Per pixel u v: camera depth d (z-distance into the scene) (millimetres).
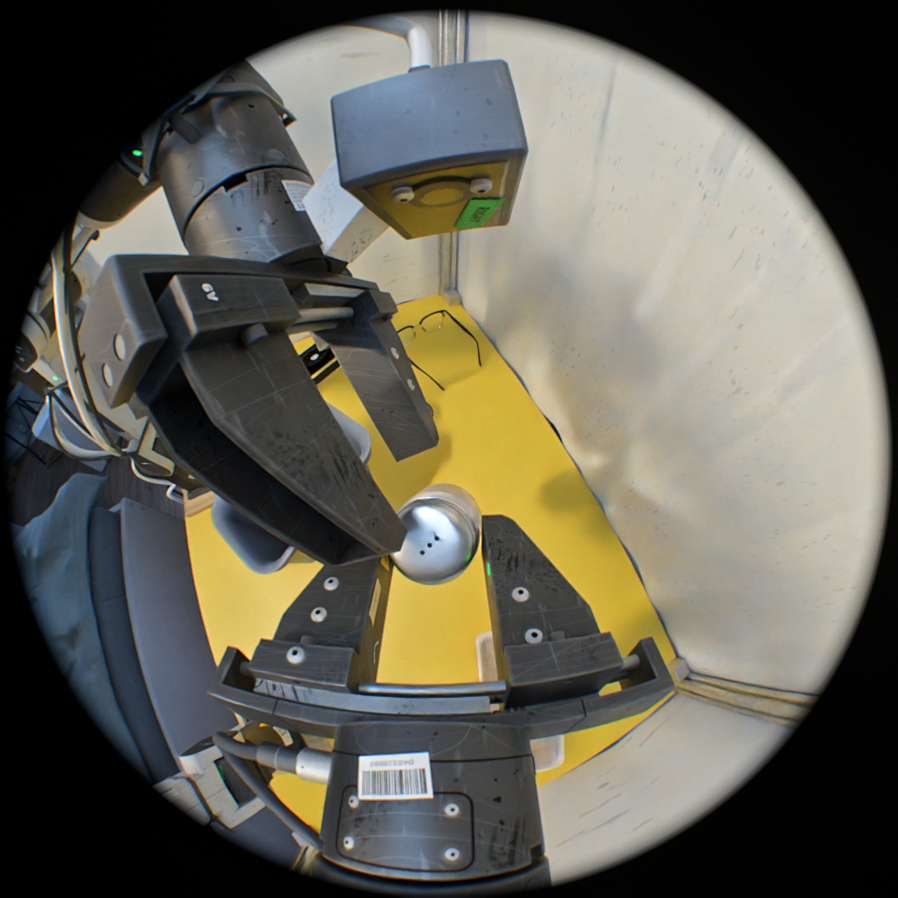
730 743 157
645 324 251
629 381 305
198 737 535
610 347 317
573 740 300
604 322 306
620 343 297
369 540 76
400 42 168
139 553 739
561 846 145
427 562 120
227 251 64
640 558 400
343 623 91
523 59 152
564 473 476
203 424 60
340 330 132
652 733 265
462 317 621
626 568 410
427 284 620
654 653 70
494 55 169
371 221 81
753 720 161
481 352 578
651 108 108
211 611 365
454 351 578
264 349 61
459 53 189
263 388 58
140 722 392
